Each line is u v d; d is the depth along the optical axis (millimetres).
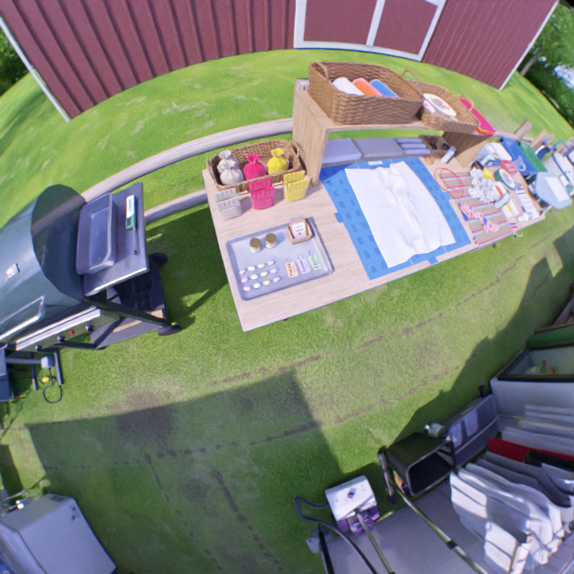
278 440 1337
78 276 648
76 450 1206
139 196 760
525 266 1705
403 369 1458
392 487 1096
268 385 1432
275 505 1198
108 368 1419
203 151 1010
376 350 1494
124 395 1375
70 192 639
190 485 1220
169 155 958
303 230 821
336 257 841
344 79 611
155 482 1205
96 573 569
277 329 1525
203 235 1680
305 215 884
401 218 889
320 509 1186
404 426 1350
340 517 1017
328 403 1404
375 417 1374
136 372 1424
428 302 1583
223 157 803
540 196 905
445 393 1403
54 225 540
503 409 1195
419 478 1012
